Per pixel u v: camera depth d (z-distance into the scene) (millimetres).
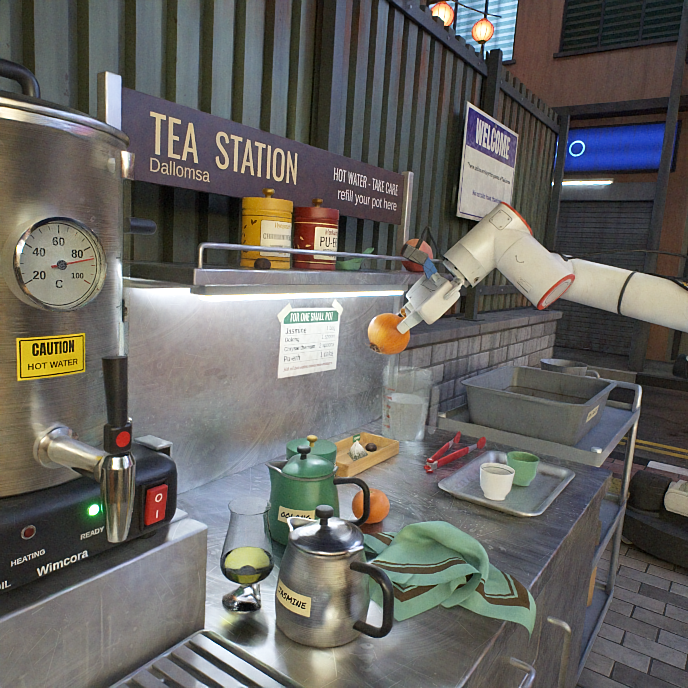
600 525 1322
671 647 2079
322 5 1418
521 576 836
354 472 1179
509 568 856
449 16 7075
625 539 2828
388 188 1452
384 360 1565
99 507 524
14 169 439
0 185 435
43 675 498
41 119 444
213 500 1022
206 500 1021
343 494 1084
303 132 1424
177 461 1022
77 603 516
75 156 475
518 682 888
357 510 960
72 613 513
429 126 1947
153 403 952
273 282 840
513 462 1168
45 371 477
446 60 1980
